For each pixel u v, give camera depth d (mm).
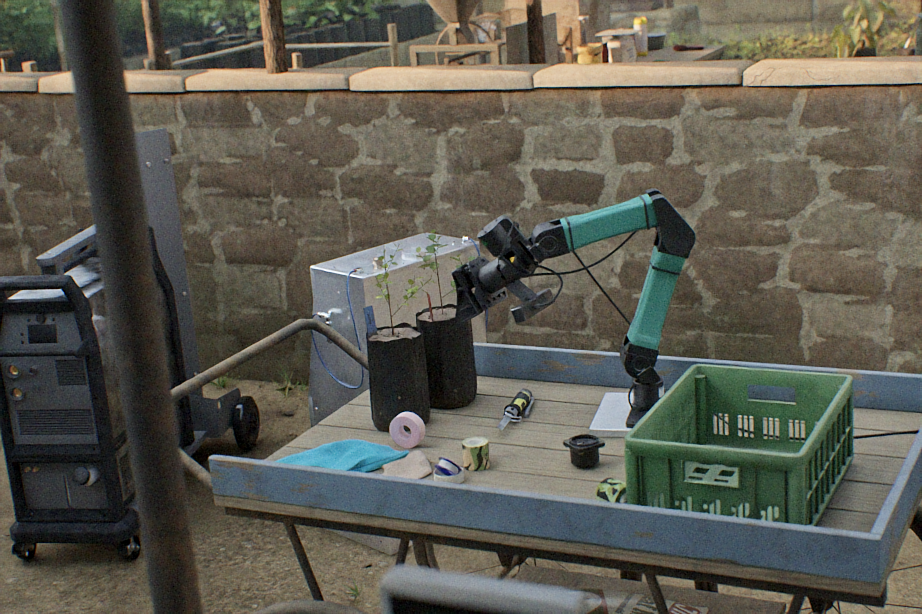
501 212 5123
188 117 5573
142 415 1575
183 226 5741
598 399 3128
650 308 2904
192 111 5550
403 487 2592
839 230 4627
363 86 5188
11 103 5931
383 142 5242
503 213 5124
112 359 4261
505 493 2504
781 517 2368
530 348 3257
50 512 4319
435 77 5058
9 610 4091
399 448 2945
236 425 5024
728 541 2346
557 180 4989
